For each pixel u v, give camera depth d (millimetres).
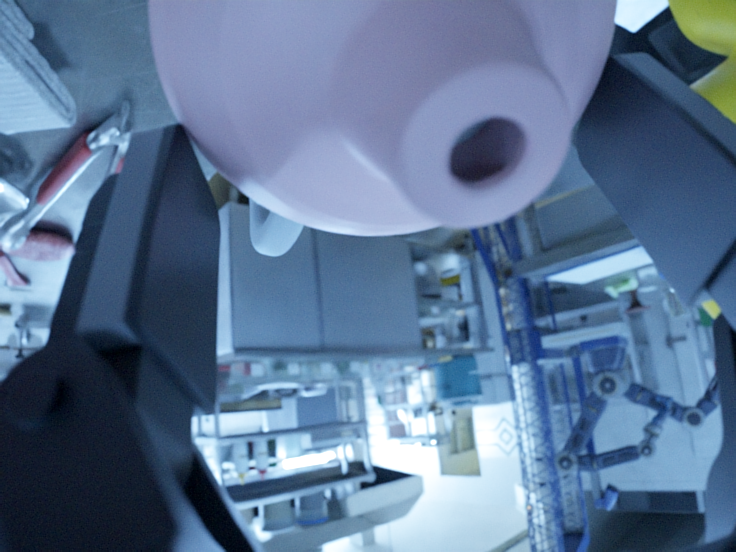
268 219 97
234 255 2104
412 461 8776
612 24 59
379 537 6321
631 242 994
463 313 5657
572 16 52
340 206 67
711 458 3387
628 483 3869
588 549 4241
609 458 1676
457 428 8939
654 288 1653
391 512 4930
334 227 75
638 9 524
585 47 56
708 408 1742
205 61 51
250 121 55
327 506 4252
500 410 7471
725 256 52
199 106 56
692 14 303
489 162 52
